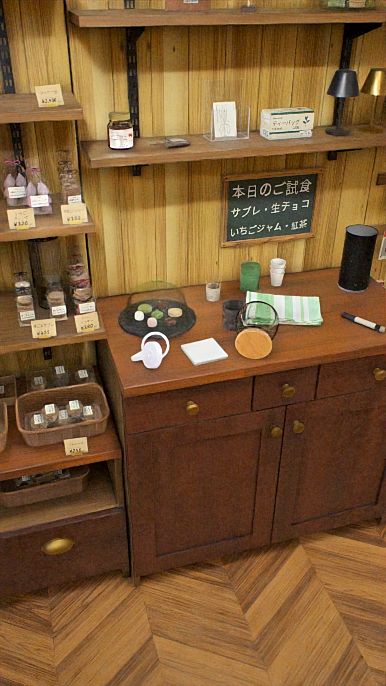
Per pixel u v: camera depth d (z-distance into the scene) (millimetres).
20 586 1911
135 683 1770
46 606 1977
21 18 1499
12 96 1539
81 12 1435
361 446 1982
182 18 1421
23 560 1854
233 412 1726
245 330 1617
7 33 1507
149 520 1859
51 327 1621
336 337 1770
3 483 1953
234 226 1964
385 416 1939
